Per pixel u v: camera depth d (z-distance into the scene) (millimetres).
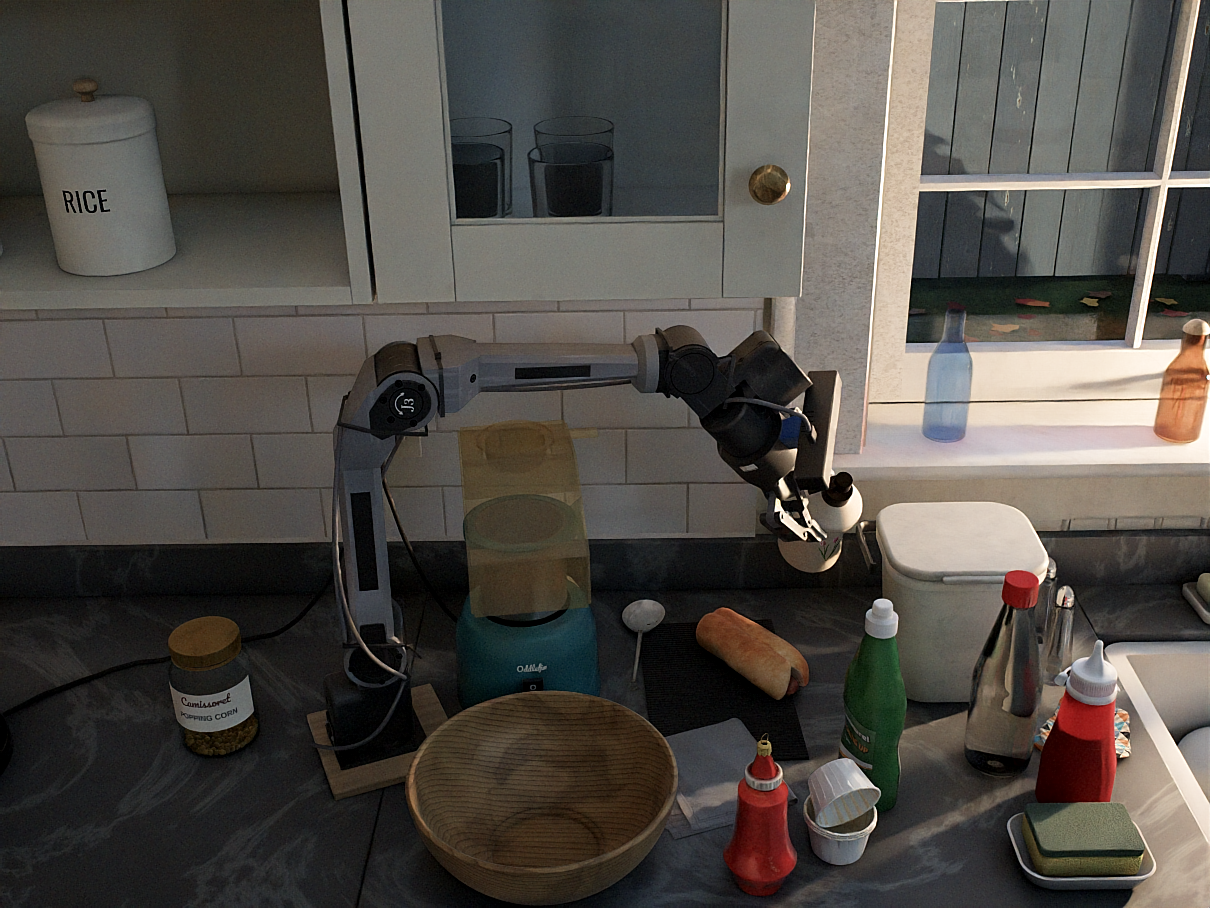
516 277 1192
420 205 1163
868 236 1496
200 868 1290
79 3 1378
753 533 1681
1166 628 1612
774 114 1125
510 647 1400
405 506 1669
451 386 1237
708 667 1555
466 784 1318
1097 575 1691
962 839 1305
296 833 1330
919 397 1737
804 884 1257
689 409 1606
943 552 1429
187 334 1567
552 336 1565
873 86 1422
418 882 1269
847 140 1448
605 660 1576
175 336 1569
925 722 1464
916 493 1665
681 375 1290
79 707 1516
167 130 1437
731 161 1143
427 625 1647
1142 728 1448
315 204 1422
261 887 1267
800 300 1531
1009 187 1621
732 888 1255
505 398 1601
